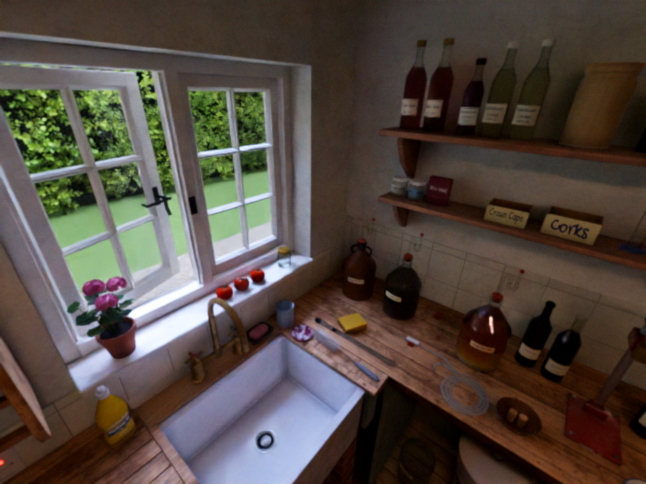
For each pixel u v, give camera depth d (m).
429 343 1.310
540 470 0.880
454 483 1.468
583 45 0.890
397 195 1.335
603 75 0.773
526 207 1.089
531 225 1.066
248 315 1.311
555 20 0.909
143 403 1.041
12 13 0.561
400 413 1.535
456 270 1.375
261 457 1.119
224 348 1.181
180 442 1.047
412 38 1.172
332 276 1.761
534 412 0.995
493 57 1.034
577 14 0.877
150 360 1.006
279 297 1.441
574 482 0.852
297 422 1.239
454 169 1.239
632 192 0.931
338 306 1.518
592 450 0.922
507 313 1.294
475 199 1.227
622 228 0.973
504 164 1.121
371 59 1.301
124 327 0.954
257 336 1.289
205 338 1.162
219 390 1.122
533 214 1.116
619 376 0.946
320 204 1.477
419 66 1.190
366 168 1.501
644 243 0.953
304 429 1.215
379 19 1.225
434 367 1.196
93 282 0.863
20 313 0.708
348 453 1.349
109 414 0.850
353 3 1.228
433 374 1.166
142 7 0.706
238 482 1.046
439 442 1.726
